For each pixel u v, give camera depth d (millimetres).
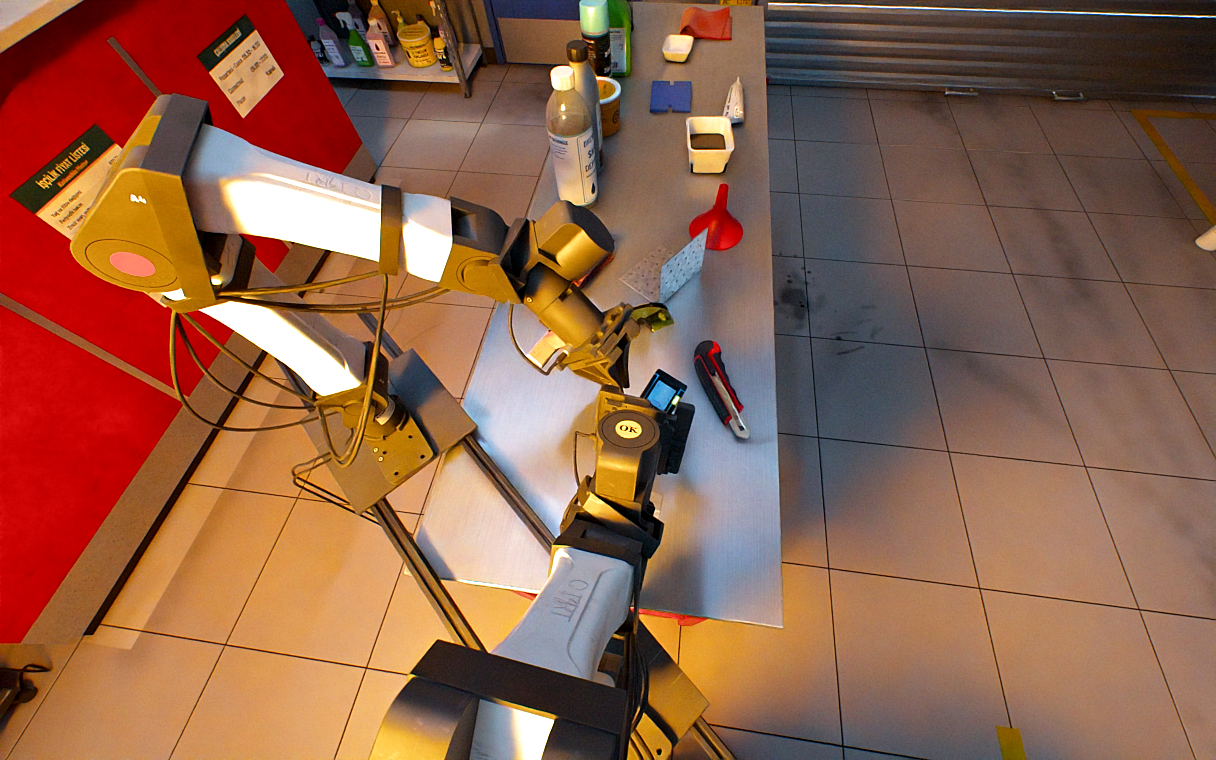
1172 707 1245
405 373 737
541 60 2955
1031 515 1505
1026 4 2360
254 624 1399
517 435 707
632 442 398
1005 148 2457
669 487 661
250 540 1524
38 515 1219
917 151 2461
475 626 1382
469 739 195
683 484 663
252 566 1483
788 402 1732
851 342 1861
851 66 2693
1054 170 2358
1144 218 2171
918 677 1292
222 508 1581
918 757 1206
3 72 1077
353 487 644
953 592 1397
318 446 677
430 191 2392
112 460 1371
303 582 1455
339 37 2989
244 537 1530
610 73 1109
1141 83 2584
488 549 624
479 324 1951
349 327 1959
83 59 1214
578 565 328
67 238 1219
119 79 1294
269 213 355
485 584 603
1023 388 1738
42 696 1319
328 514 1561
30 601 1221
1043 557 1441
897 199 2278
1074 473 1571
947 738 1223
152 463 1479
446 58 2699
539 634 243
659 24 1354
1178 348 1810
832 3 2463
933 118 2606
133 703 1305
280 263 1878
